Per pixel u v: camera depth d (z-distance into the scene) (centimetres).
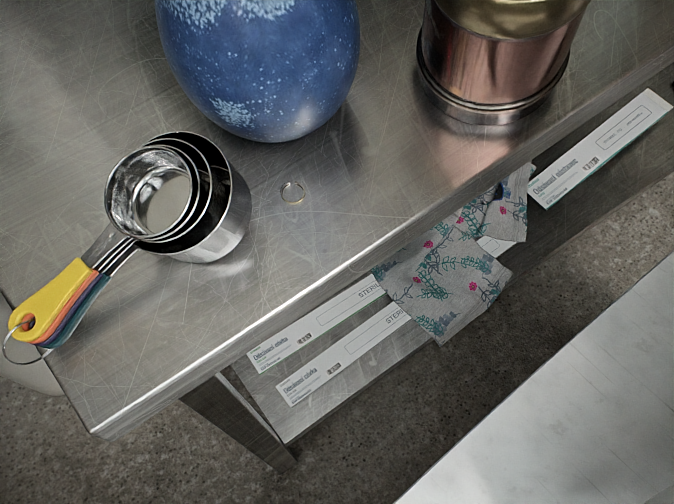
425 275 117.4
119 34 55.7
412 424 129.0
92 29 55.9
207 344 45.7
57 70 54.5
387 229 48.8
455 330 116.6
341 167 50.8
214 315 46.5
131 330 46.2
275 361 112.2
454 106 50.9
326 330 114.1
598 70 53.5
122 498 125.4
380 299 117.1
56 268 48.1
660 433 60.4
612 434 60.5
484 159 50.8
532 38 43.7
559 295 138.5
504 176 54.0
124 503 125.0
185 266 48.0
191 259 45.6
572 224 121.8
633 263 140.8
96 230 49.2
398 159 51.0
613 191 124.1
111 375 45.0
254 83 41.7
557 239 120.8
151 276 47.7
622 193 123.9
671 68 133.6
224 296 47.0
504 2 40.9
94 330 46.3
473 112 50.2
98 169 51.1
